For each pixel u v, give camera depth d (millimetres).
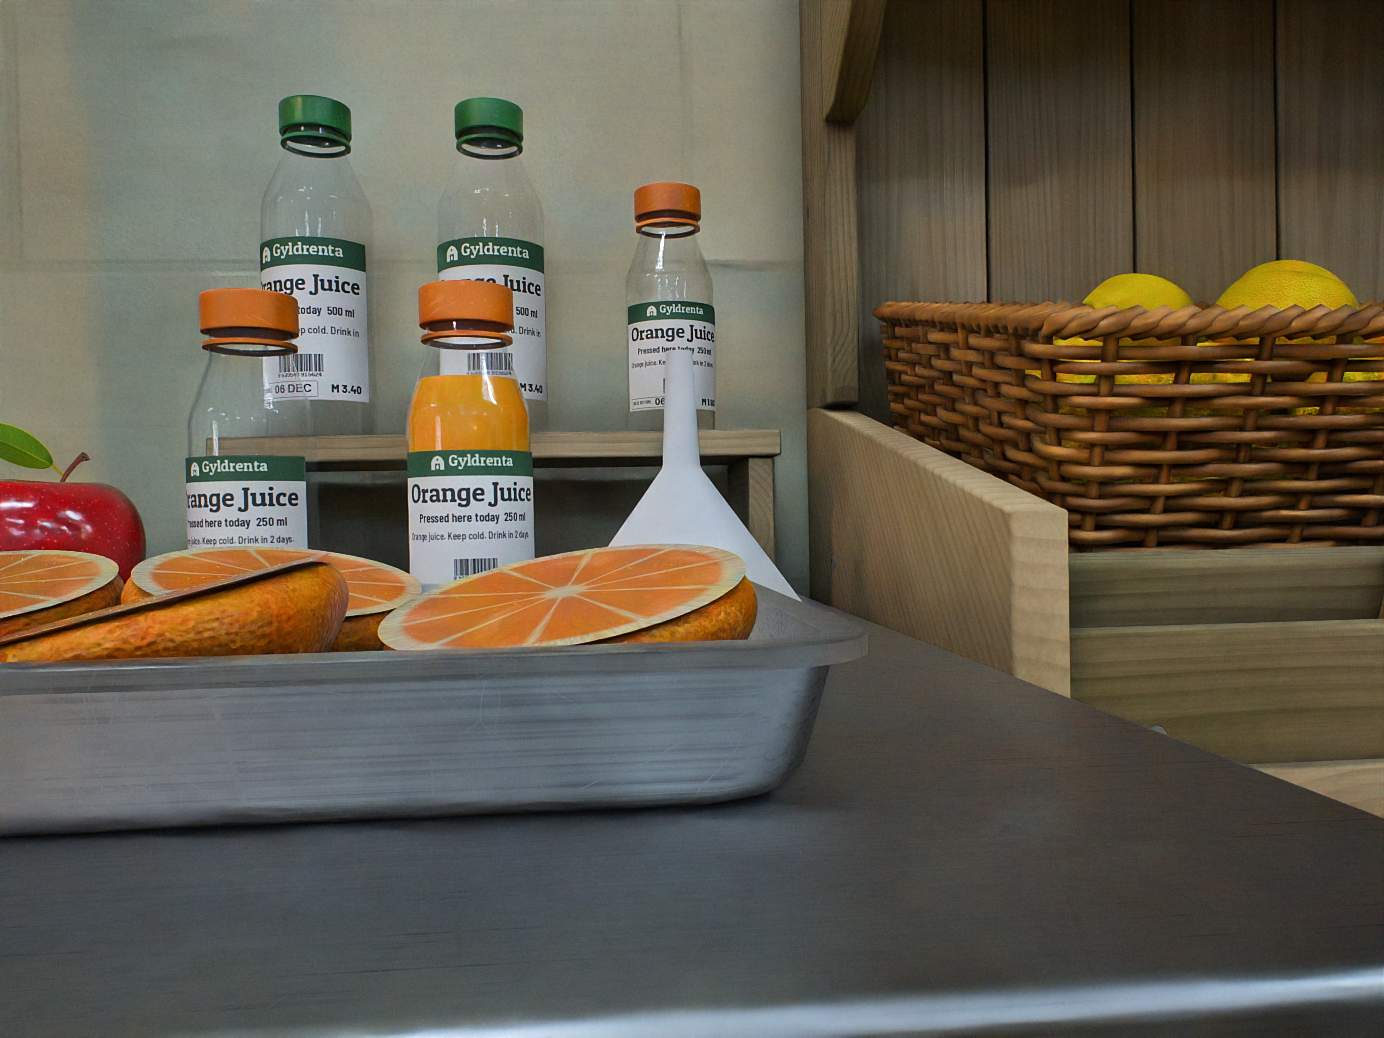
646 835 164
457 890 141
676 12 724
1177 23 738
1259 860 146
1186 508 435
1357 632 392
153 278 696
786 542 736
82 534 433
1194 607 401
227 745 164
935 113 724
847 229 662
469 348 490
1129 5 736
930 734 234
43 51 687
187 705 161
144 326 695
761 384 733
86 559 302
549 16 716
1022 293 731
